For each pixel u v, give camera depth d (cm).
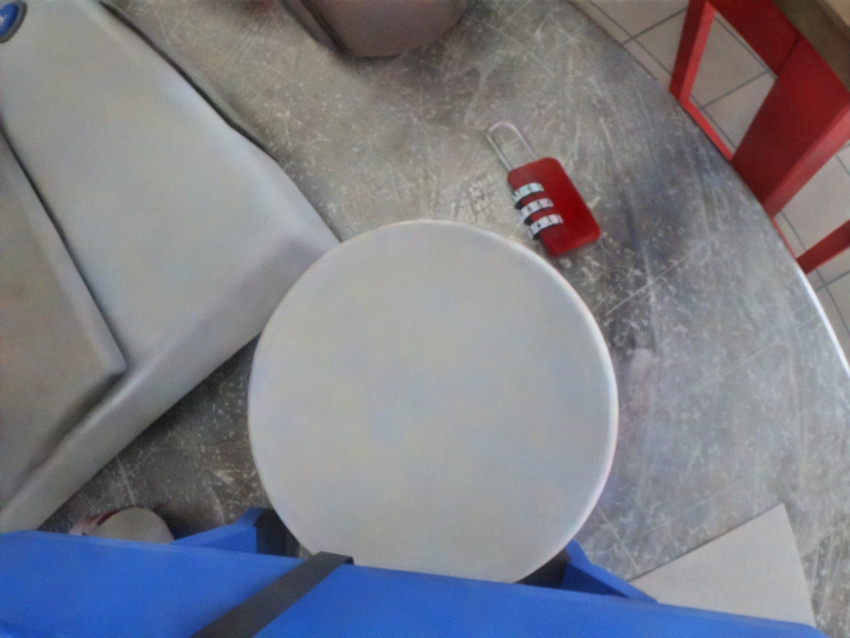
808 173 6.5
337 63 14.8
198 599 8.7
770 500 10.0
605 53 8.3
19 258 19.1
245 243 14.4
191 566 9.7
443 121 13.5
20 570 10.4
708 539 11.9
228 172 14.0
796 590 9.6
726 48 27.3
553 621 6.8
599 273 12.2
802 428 8.6
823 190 27.3
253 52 16.7
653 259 10.7
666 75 38.9
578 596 7.3
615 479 13.8
